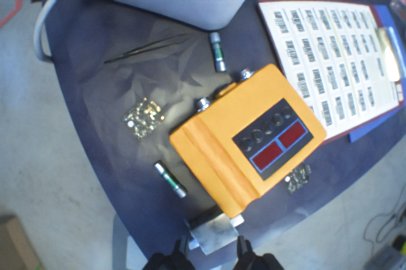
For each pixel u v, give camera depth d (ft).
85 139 0.891
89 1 0.821
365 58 1.031
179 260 0.658
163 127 0.938
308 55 0.968
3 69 2.723
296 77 0.967
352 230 4.152
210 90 0.953
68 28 0.820
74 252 3.262
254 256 0.675
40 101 2.959
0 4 2.441
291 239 3.862
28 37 2.766
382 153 1.157
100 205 3.277
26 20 2.699
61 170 3.126
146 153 0.937
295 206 1.070
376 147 1.140
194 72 0.935
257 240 1.057
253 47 0.963
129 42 0.880
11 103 2.842
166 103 0.931
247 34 0.953
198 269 1.026
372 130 1.121
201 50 0.930
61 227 3.192
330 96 1.006
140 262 2.425
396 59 1.017
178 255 0.687
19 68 2.805
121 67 0.886
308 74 0.976
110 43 0.866
